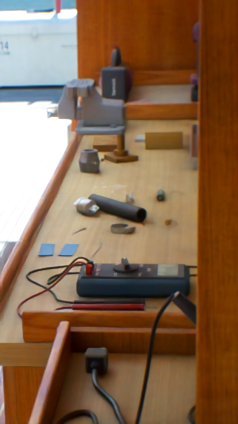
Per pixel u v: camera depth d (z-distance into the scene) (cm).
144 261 187.1
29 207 582.8
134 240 199.1
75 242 199.6
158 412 131.2
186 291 168.0
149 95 350.5
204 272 82.3
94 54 374.2
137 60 372.6
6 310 167.1
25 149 725.3
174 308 164.7
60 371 137.8
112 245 196.8
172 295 116.4
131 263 175.6
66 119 297.7
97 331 148.9
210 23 76.8
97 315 151.3
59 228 208.8
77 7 370.4
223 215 80.8
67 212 219.6
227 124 78.7
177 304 116.2
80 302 167.1
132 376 141.5
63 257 191.3
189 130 293.5
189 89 358.4
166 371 142.6
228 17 76.5
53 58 957.9
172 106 308.5
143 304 163.9
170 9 365.9
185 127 297.7
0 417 342.0
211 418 85.7
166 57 370.8
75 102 296.8
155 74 369.3
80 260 189.2
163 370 142.9
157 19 367.5
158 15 367.1
